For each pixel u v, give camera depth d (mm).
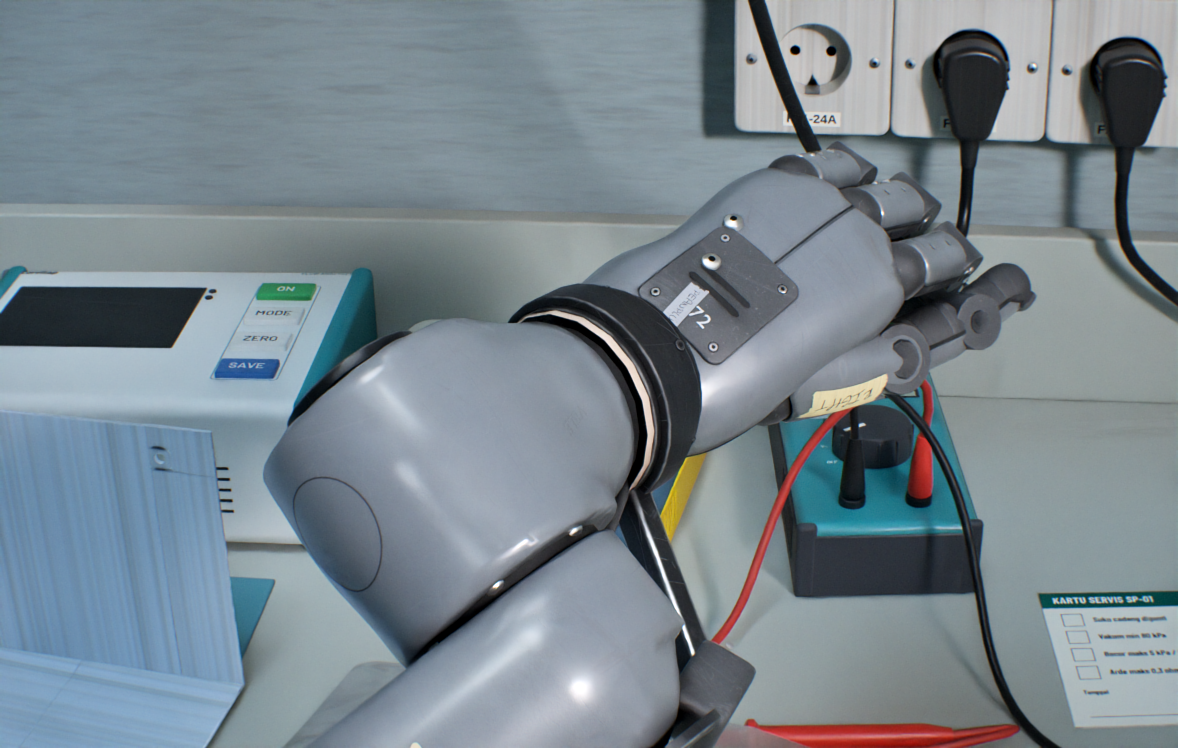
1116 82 939
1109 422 1040
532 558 480
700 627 531
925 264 603
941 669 839
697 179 1058
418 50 1042
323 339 957
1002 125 982
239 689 829
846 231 592
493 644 466
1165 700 809
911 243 608
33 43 1064
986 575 907
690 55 1026
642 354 534
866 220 598
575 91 1042
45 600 837
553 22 1026
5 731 799
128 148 1087
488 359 498
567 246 1055
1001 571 909
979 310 618
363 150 1072
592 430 510
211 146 1081
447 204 1082
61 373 931
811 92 989
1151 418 1043
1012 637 859
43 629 846
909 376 603
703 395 563
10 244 1093
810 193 599
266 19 1043
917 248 607
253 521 927
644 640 475
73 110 1080
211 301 1003
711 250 582
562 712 461
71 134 1087
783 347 572
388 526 475
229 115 1071
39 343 961
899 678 835
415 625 478
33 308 1000
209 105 1070
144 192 1099
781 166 611
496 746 458
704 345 564
